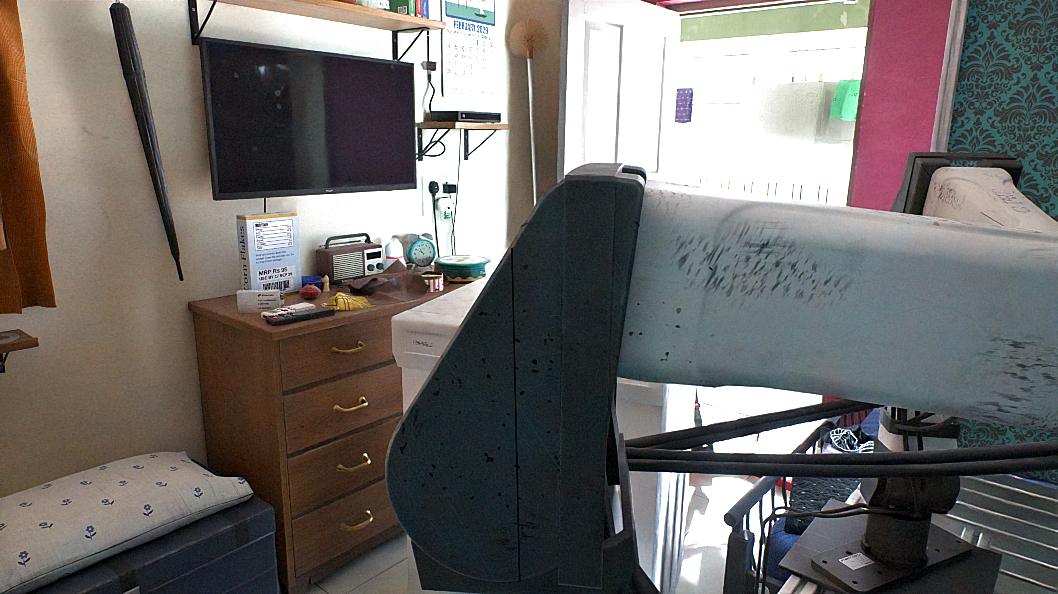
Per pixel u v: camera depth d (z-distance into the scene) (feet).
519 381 0.609
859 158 8.605
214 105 5.999
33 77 5.176
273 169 6.523
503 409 0.617
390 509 6.817
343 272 7.148
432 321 4.889
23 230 5.169
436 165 8.468
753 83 12.085
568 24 8.094
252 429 5.958
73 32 5.328
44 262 5.211
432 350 4.934
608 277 0.569
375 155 7.416
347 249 7.173
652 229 0.598
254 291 5.925
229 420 6.219
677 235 0.596
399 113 7.578
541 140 9.976
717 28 13.699
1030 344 0.594
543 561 0.645
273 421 5.691
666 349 0.621
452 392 0.622
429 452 0.640
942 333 0.604
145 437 6.241
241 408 6.026
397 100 7.529
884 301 0.607
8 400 5.376
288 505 5.870
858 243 0.600
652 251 0.602
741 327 0.623
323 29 6.985
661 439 0.981
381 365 6.441
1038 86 3.202
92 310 5.738
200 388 6.506
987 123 3.371
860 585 2.383
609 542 0.640
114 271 5.822
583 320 0.581
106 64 5.536
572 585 0.645
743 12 13.320
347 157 7.144
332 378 6.027
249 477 6.150
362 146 7.267
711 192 0.667
